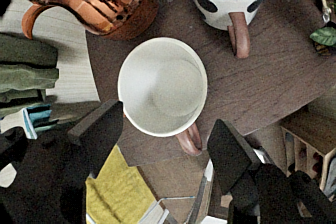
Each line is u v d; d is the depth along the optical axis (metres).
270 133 0.769
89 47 0.234
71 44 0.255
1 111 0.090
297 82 0.105
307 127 0.454
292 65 0.104
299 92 0.105
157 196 1.282
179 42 0.089
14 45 0.067
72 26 0.200
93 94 0.685
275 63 0.114
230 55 0.136
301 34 0.085
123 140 0.224
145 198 0.671
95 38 0.222
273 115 0.126
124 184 0.602
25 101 0.146
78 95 0.577
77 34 0.237
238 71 0.136
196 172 1.053
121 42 0.194
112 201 0.480
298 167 0.514
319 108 0.424
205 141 0.165
